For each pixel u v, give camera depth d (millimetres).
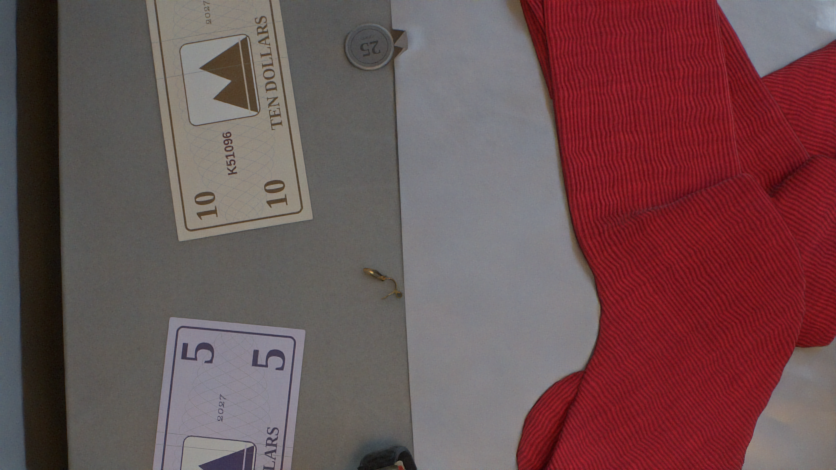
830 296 665
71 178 679
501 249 676
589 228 671
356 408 675
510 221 677
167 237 678
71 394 675
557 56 671
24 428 712
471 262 676
